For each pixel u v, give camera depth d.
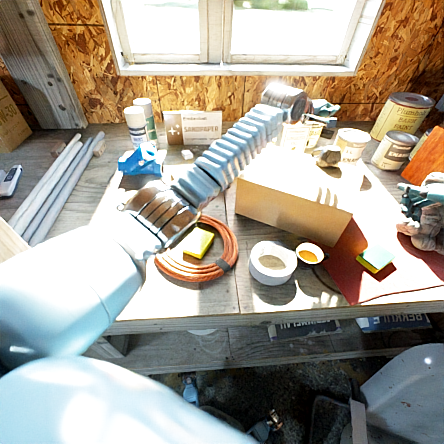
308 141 1.040
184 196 0.366
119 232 0.291
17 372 0.141
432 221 0.624
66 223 0.703
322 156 0.674
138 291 0.293
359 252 0.651
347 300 0.549
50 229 0.685
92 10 0.891
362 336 1.004
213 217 0.736
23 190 0.807
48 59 0.944
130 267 0.270
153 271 0.595
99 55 0.994
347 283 0.581
